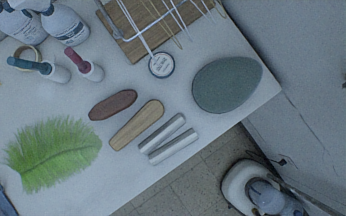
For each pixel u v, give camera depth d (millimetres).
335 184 857
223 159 1587
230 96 629
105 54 733
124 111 726
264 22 620
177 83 725
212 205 1580
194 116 721
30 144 729
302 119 771
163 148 704
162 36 712
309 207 1347
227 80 629
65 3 740
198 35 729
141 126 682
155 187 1591
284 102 808
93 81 712
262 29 649
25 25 630
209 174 1586
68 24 609
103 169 722
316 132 743
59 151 726
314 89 613
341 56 466
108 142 724
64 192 722
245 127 1488
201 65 726
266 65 757
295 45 569
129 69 730
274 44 644
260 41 697
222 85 629
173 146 689
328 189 943
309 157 911
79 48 735
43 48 737
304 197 984
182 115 722
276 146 1183
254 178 1357
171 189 1588
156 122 723
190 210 1581
